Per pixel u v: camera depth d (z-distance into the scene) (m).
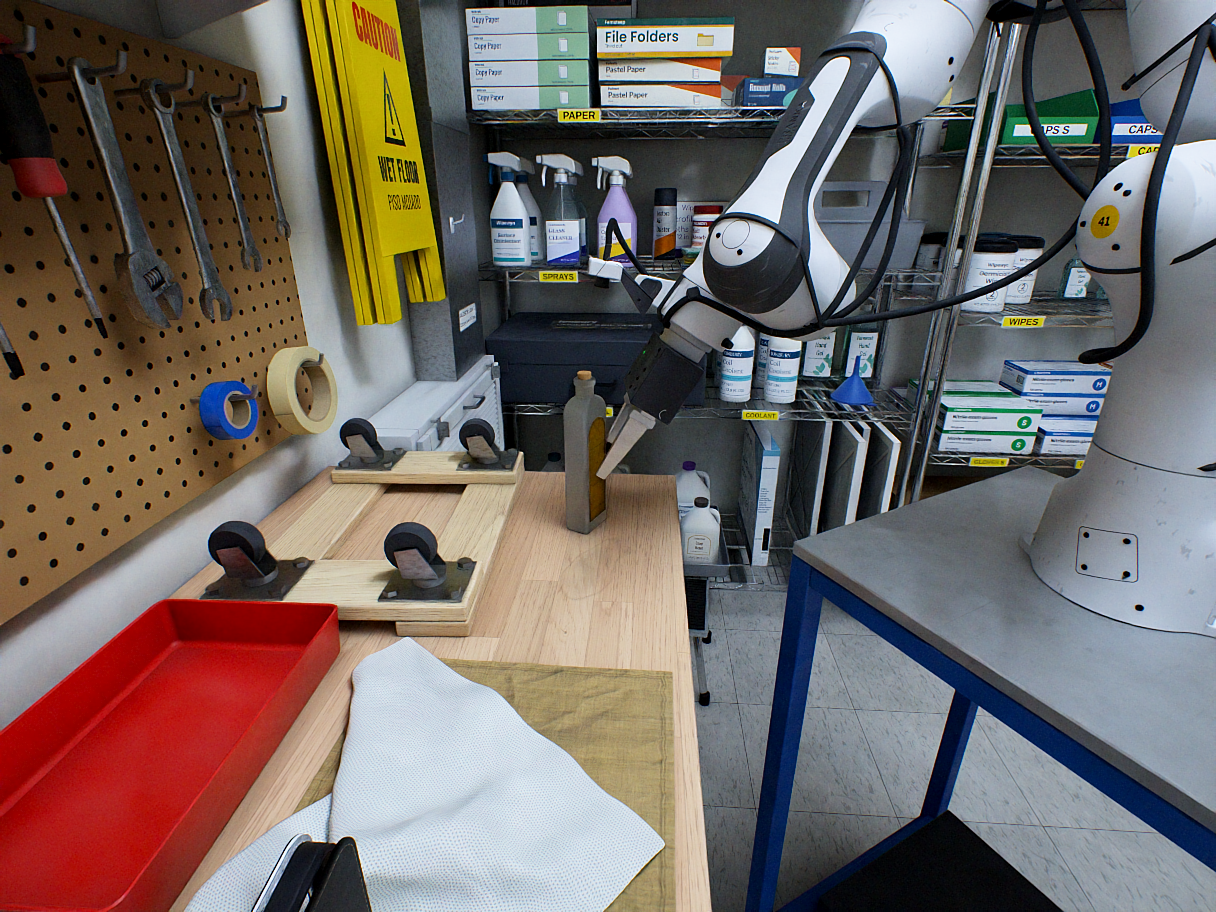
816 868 1.229
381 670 0.528
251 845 0.362
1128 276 0.456
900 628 0.566
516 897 0.360
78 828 0.403
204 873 0.380
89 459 0.531
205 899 0.340
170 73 0.609
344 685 0.527
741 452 2.201
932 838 0.955
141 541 0.614
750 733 1.540
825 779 1.418
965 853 0.933
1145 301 0.445
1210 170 0.414
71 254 0.453
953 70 0.561
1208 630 0.525
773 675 1.727
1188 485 0.501
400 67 1.014
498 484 0.855
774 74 1.393
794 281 0.529
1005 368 1.849
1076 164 1.770
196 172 0.647
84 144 0.519
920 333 2.000
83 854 0.387
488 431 0.856
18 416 0.470
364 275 0.946
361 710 0.474
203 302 0.595
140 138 0.575
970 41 0.559
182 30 0.621
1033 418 1.634
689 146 1.836
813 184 0.522
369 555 0.718
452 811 0.382
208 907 0.337
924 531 0.692
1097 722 0.440
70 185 0.507
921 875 0.903
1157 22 0.483
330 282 0.963
